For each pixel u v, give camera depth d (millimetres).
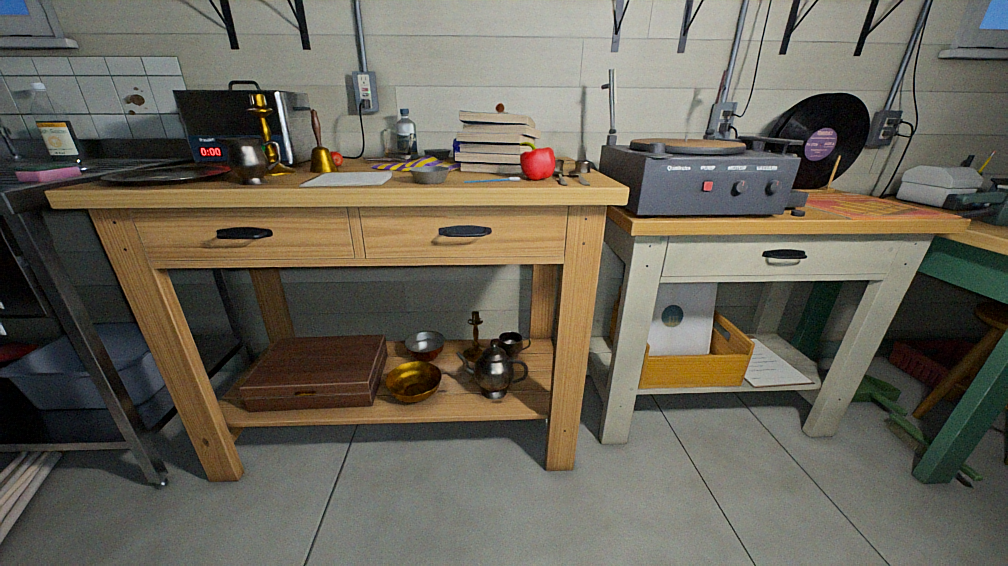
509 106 1297
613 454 1290
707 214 959
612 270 1571
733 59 1249
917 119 1246
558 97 1291
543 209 865
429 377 1310
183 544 1014
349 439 1344
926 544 1019
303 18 1166
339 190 791
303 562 979
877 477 1209
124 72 1203
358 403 1198
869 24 1236
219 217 841
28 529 1045
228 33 1173
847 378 1248
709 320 1422
